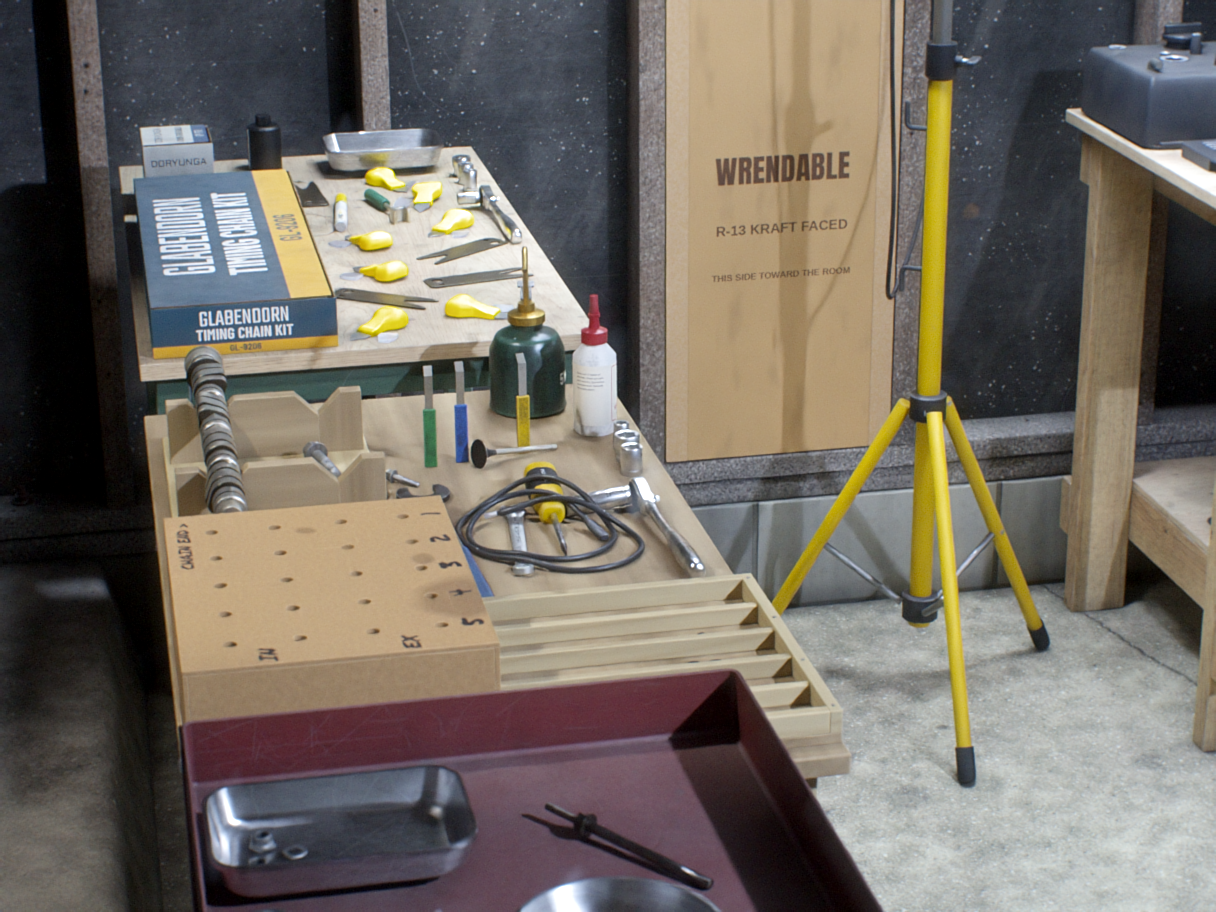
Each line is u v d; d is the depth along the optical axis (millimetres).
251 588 1905
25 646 3428
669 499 2383
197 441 2427
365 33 3532
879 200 3785
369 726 1753
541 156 3743
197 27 3569
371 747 1759
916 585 3612
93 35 3454
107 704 3274
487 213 3222
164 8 3549
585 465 2470
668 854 1648
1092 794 3404
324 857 1571
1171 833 3300
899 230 3808
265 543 1989
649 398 3817
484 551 2249
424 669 1806
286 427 2441
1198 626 3919
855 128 3738
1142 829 3311
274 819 1667
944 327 3980
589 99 3727
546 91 3709
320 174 3423
